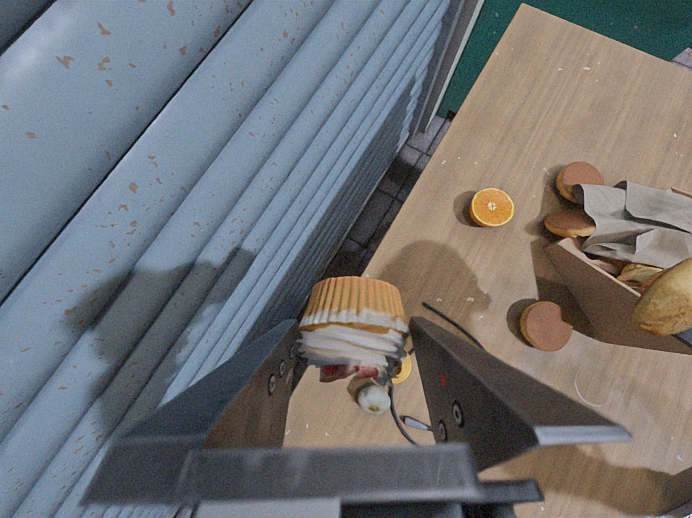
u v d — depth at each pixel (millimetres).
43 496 302
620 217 403
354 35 383
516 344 419
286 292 804
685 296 192
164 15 166
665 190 431
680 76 510
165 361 396
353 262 1204
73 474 325
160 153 214
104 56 151
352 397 408
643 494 375
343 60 404
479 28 916
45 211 163
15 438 238
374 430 399
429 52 863
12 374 197
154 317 313
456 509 51
